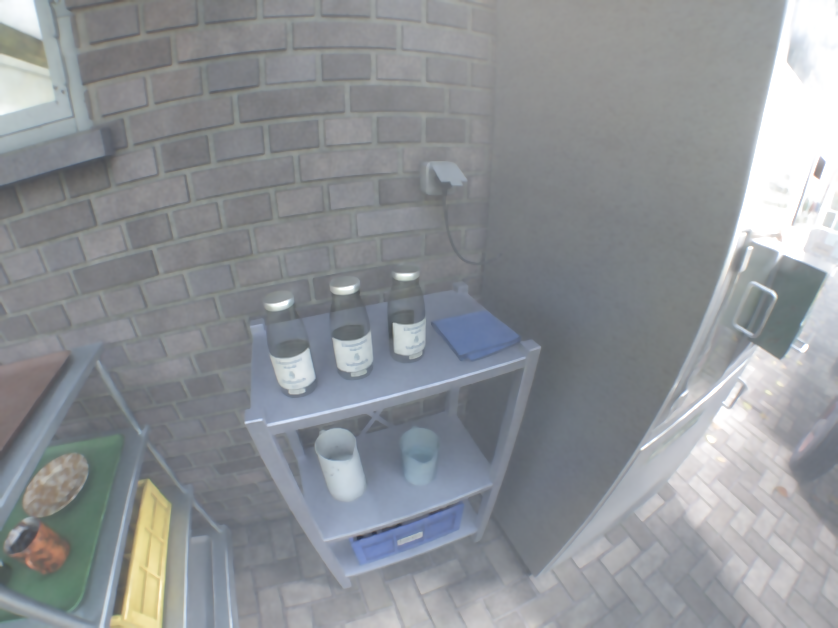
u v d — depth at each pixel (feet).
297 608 3.069
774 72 0.716
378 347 2.384
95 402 2.345
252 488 3.669
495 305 3.208
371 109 2.248
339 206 2.533
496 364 2.217
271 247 2.480
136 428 2.238
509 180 2.580
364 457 3.419
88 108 1.402
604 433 2.091
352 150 2.360
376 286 3.014
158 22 1.335
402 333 2.091
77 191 1.604
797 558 2.715
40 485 1.564
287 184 2.312
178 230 2.102
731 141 0.970
